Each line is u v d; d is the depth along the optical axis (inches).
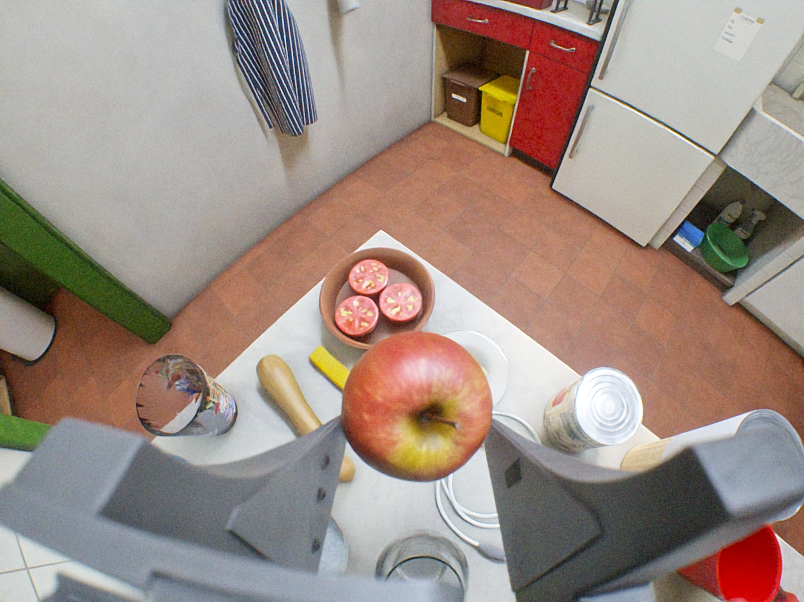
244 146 49.27
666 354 50.41
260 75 42.39
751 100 29.36
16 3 16.52
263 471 2.70
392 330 17.05
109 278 41.11
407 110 73.99
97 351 54.22
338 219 66.84
